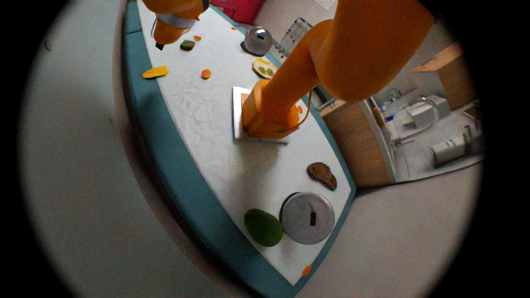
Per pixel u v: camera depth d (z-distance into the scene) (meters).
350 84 0.081
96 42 0.076
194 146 0.255
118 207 0.072
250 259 0.218
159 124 0.234
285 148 0.358
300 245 0.276
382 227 0.261
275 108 0.258
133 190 0.117
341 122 0.501
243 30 0.537
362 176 0.503
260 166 0.305
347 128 0.488
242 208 0.254
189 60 0.320
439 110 0.240
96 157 0.068
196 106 0.285
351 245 0.301
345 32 0.051
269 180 0.303
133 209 0.095
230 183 0.262
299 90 0.201
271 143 0.342
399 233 0.187
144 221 0.102
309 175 0.367
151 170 0.272
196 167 0.243
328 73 0.090
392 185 0.365
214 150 0.271
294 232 0.238
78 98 0.051
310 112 0.486
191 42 0.329
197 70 0.320
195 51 0.342
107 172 0.079
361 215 0.388
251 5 1.665
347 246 0.309
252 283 0.195
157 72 0.260
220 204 0.239
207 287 0.103
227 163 0.274
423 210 0.157
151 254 0.073
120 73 0.245
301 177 0.350
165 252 0.096
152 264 0.063
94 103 0.082
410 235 0.147
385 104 0.927
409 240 0.138
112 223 0.053
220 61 0.370
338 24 0.051
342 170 0.468
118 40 0.240
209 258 0.239
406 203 0.241
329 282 0.222
